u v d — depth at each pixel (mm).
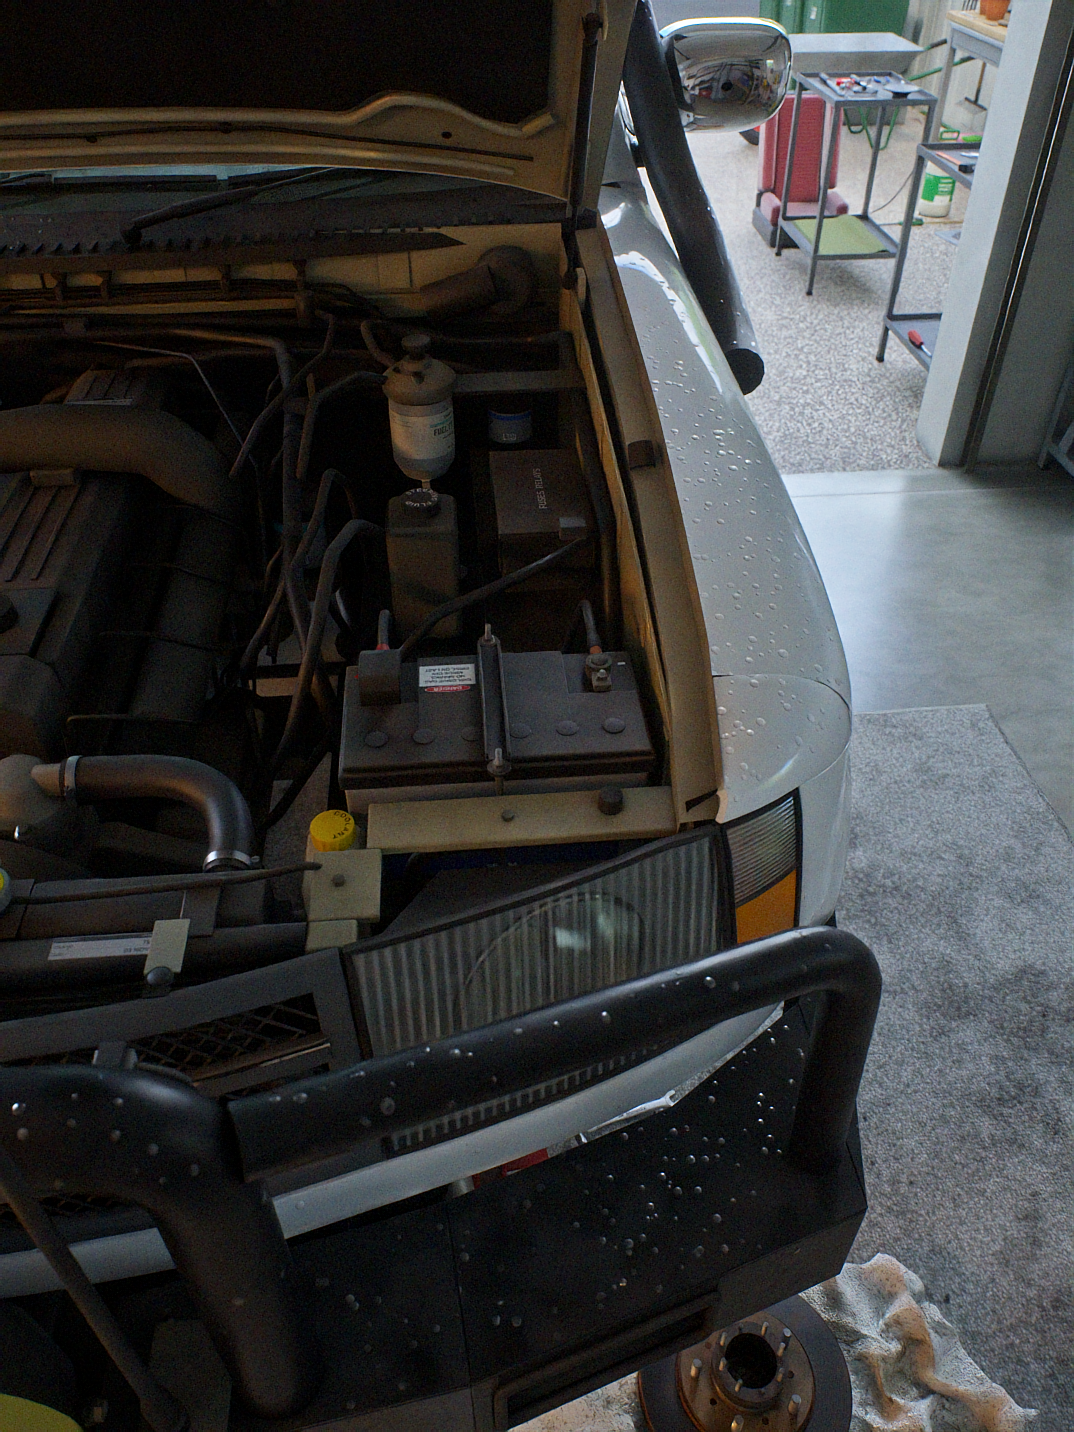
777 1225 976
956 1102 1976
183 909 916
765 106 1925
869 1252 1774
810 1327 1650
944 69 6502
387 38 1347
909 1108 1968
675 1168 1018
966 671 2943
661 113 1808
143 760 1057
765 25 1885
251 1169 651
